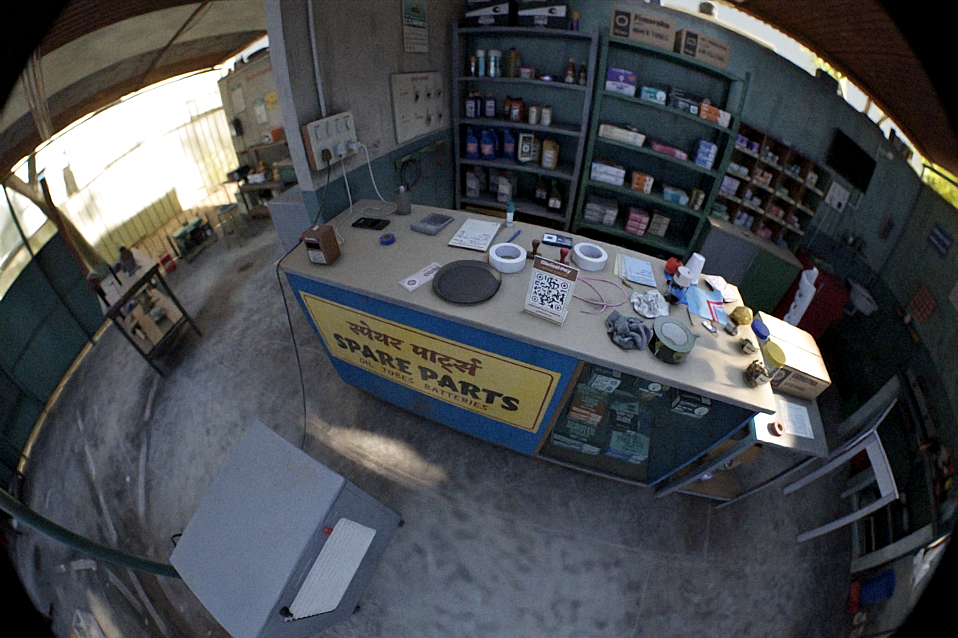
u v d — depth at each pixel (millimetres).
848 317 1495
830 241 1282
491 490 1267
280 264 958
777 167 1172
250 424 1423
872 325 1140
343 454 1362
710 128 1421
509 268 883
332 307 1035
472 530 1138
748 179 1355
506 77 1685
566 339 716
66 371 1308
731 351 680
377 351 1129
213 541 423
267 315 2053
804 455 1140
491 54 1470
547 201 2324
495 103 1822
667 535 1039
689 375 632
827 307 1266
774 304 1661
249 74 2195
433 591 943
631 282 879
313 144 915
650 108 1543
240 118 2730
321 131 922
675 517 1094
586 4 1164
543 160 1912
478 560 1044
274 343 1857
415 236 1050
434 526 1147
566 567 1004
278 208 1333
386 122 1306
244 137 2962
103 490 824
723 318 766
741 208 1667
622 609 833
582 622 819
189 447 1252
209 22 930
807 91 761
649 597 847
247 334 1912
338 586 646
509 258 950
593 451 1234
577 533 1108
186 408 1432
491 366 902
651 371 645
